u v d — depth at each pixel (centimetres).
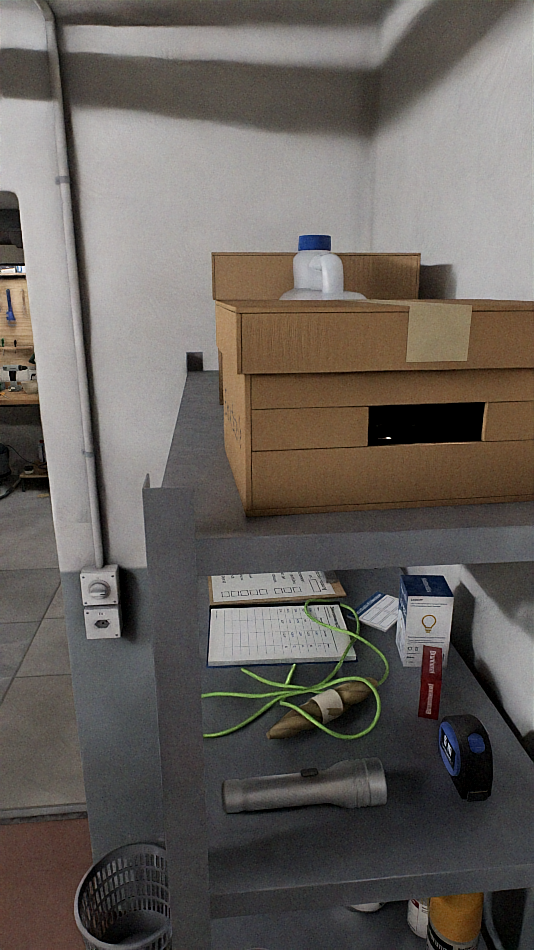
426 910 79.0
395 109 112.1
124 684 160.2
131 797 171.2
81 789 226.0
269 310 41.4
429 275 97.7
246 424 44.1
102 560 146.9
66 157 121.0
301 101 123.9
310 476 46.0
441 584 83.2
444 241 91.2
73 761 239.3
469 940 65.9
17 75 117.8
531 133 65.9
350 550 43.9
